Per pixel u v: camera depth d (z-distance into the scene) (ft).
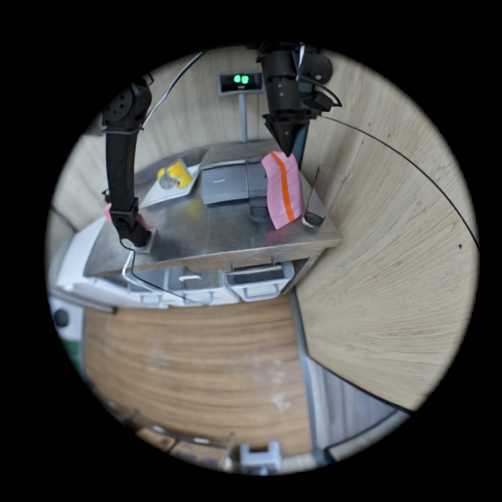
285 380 2.572
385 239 0.804
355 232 1.175
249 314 3.462
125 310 3.204
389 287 0.786
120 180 0.446
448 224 0.261
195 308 3.488
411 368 0.389
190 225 1.134
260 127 1.476
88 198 1.288
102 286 1.300
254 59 0.485
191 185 1.342
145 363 2.451
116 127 0.205
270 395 2.357
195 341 3.032
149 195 1.365
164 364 2.567
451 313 0.223
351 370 1.145
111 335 2.619
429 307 0.397
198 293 1.941
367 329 1.016
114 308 3.025
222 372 2.661
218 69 0.557
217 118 1.236
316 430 1.598
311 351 2.625
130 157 0.413
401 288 0.661
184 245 1.028
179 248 1.014
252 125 1.433
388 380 0.558
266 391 2.421
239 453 1.162
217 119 1.251
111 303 2.649
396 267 0.713
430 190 0.328
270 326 3.308
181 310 3.431
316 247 1.132
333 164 1.234
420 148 0.271
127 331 2.852
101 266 0.910
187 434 1.371
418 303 0.493
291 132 0.573
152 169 1.585
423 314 0.436
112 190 0.457
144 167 1.519
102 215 1.869
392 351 0.638
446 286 0.290
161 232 1.107
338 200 1.349
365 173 0.837
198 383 2.429
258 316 3.438
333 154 1.166
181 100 0.824
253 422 1.890
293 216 1.096
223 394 2.331
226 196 1.186
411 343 0.476
